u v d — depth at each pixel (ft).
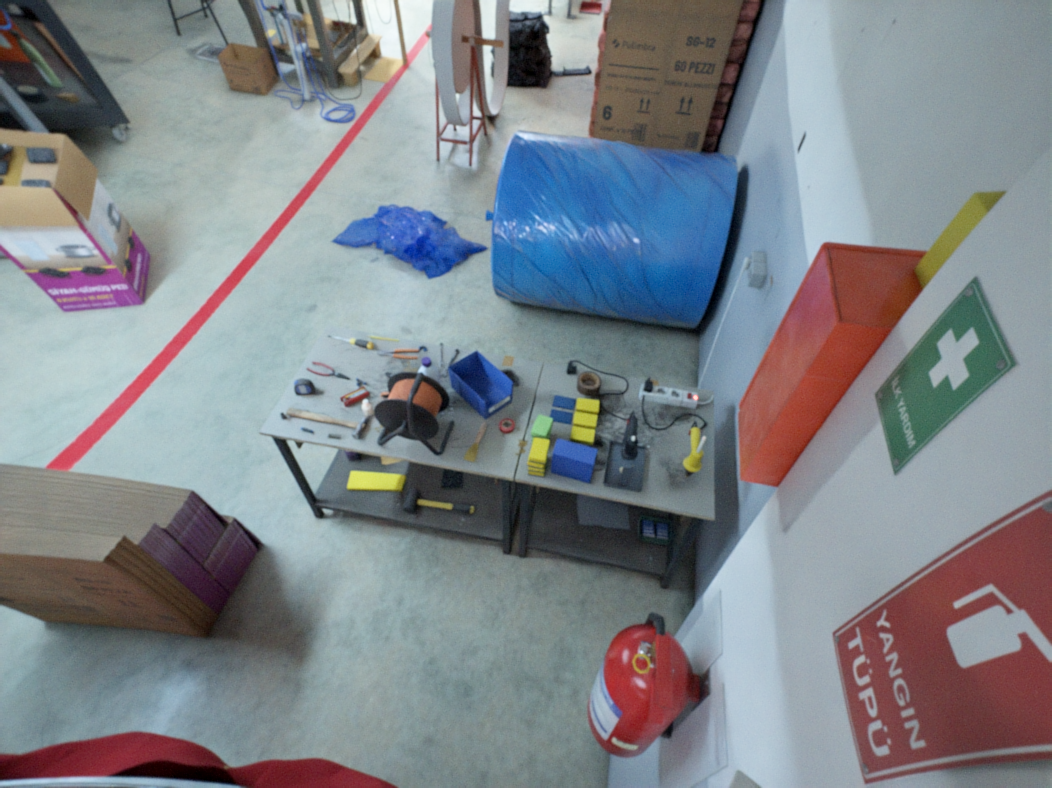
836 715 1.974
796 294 2.512
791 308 2.555
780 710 2.399
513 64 18.573
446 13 13.282
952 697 1.485
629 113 14.076
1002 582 1.374
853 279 2.177
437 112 15.377
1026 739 1.319
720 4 12.411
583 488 6.914
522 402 7.728
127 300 11.868
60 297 11.542
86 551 6.189
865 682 1.820
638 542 8.553
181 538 7.133
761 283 7.807
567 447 6.770
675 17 12.668
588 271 10.392
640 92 13.727
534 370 8.106
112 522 6.661
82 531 6.313
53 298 11.531
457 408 7.627
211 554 7.725
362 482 8.972
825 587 2.152
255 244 13.401
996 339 1.513
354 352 8.205
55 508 6.996
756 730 2.625
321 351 8.194
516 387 7.894
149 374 10.880
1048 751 1.282
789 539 2.551
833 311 2.078
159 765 5.982
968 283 1.662
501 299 11.950
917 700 1.596
